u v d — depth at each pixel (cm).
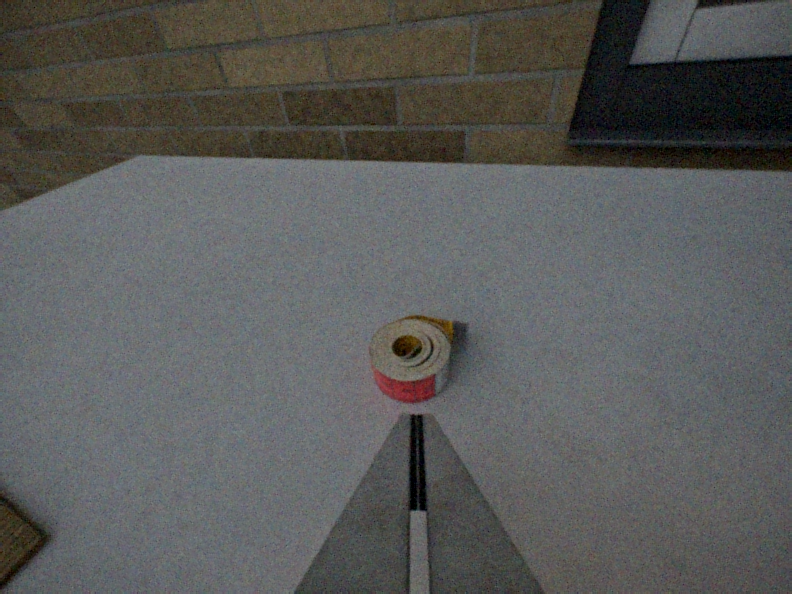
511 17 41.7
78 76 75.6
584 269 25.1
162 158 61.4
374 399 18.5
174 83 67.2
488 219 32.3
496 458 15.5
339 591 5.2
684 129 43.8
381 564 5.6
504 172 40.5
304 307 25.1
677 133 43.2
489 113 49.8
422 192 38.5
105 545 14.4
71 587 13.4
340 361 20.8
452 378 19.0
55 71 77.3
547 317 21.8
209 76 63.2
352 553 5.9
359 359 20.8
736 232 26.7
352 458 16.2
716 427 15.5
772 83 38.3
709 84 40.2
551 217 31.4
